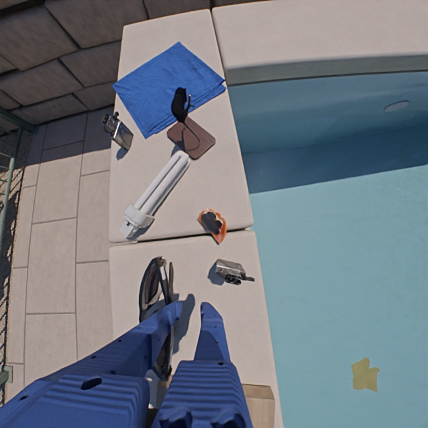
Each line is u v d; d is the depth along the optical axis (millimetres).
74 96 787
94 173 803
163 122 218
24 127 847
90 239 727
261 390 142
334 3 262
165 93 228
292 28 251
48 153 858
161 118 218
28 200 801
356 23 246
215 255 180
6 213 796
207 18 270
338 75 269
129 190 203
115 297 176
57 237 742
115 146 219
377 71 261
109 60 633
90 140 850
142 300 132
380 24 243
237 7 273
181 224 189
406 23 241
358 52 231
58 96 760
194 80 230
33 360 623
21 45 509
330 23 249
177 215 192
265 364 152
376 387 199
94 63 631
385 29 240
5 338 652
